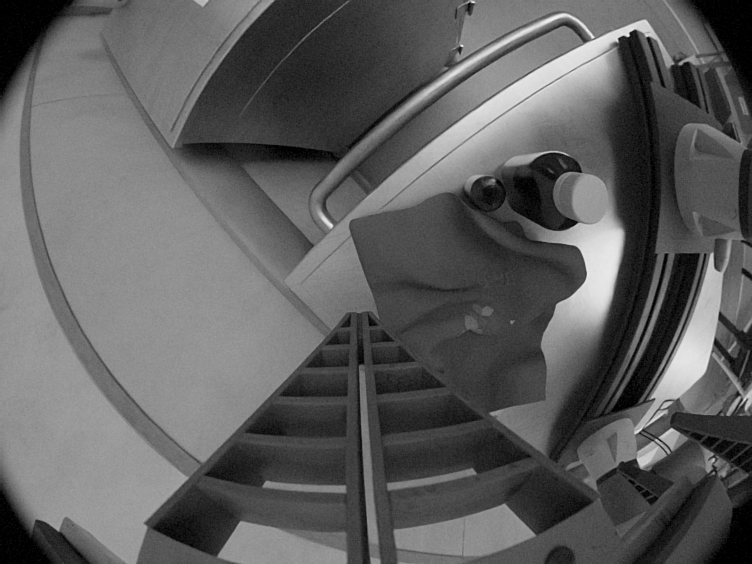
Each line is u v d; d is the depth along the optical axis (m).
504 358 0.270
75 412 0.074
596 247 0.201
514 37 0.153
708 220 0.078
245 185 0.400
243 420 0.216
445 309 0.247
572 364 0.275
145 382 0.152
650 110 0.091
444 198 0.213
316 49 0.273
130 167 0.213
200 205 0.314
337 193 0.804
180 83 0.180
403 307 0.276
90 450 0.070
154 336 0.182
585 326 0.245
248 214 0.369
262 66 0.237
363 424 0.343
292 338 0.339
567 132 0.157
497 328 0.228
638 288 0.189
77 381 0.089
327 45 0.277
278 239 0.400
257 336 0.294
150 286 0.200
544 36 0.566
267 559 0.125
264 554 0.128
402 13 0.271
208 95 0.209
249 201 0.388
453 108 0.902
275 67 0.259
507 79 0.764
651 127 0.104
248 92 0.271
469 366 0.275
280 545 0.146
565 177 0.104
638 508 0.115
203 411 0.187
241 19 0.136
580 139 0.156
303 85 0.354
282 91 0.329
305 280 0.290
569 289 0.188
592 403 0.283
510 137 0.177
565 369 0.281
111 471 0.077
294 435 0.053
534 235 0.214
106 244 0.161
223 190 0.345
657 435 0.358
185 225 0.276
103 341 0.129
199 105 0.212
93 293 0.133
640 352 0.200
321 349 0.072
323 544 0.173
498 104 0.167
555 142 0.166
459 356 0.226
